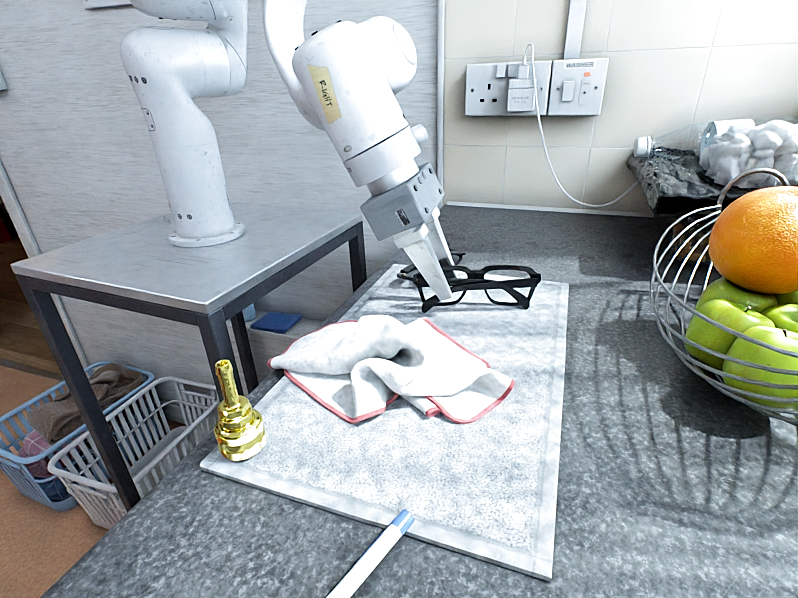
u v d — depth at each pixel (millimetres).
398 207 423
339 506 280
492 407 355
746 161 542
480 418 347
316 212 891
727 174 555
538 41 759
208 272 626
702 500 280
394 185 429
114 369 1589
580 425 343
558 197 859
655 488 289
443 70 827
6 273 3114
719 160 564
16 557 1221
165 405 1662
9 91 1245
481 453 315
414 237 441
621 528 265
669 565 244
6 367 2059
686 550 252
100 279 616
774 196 362
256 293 624
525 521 267
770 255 356
